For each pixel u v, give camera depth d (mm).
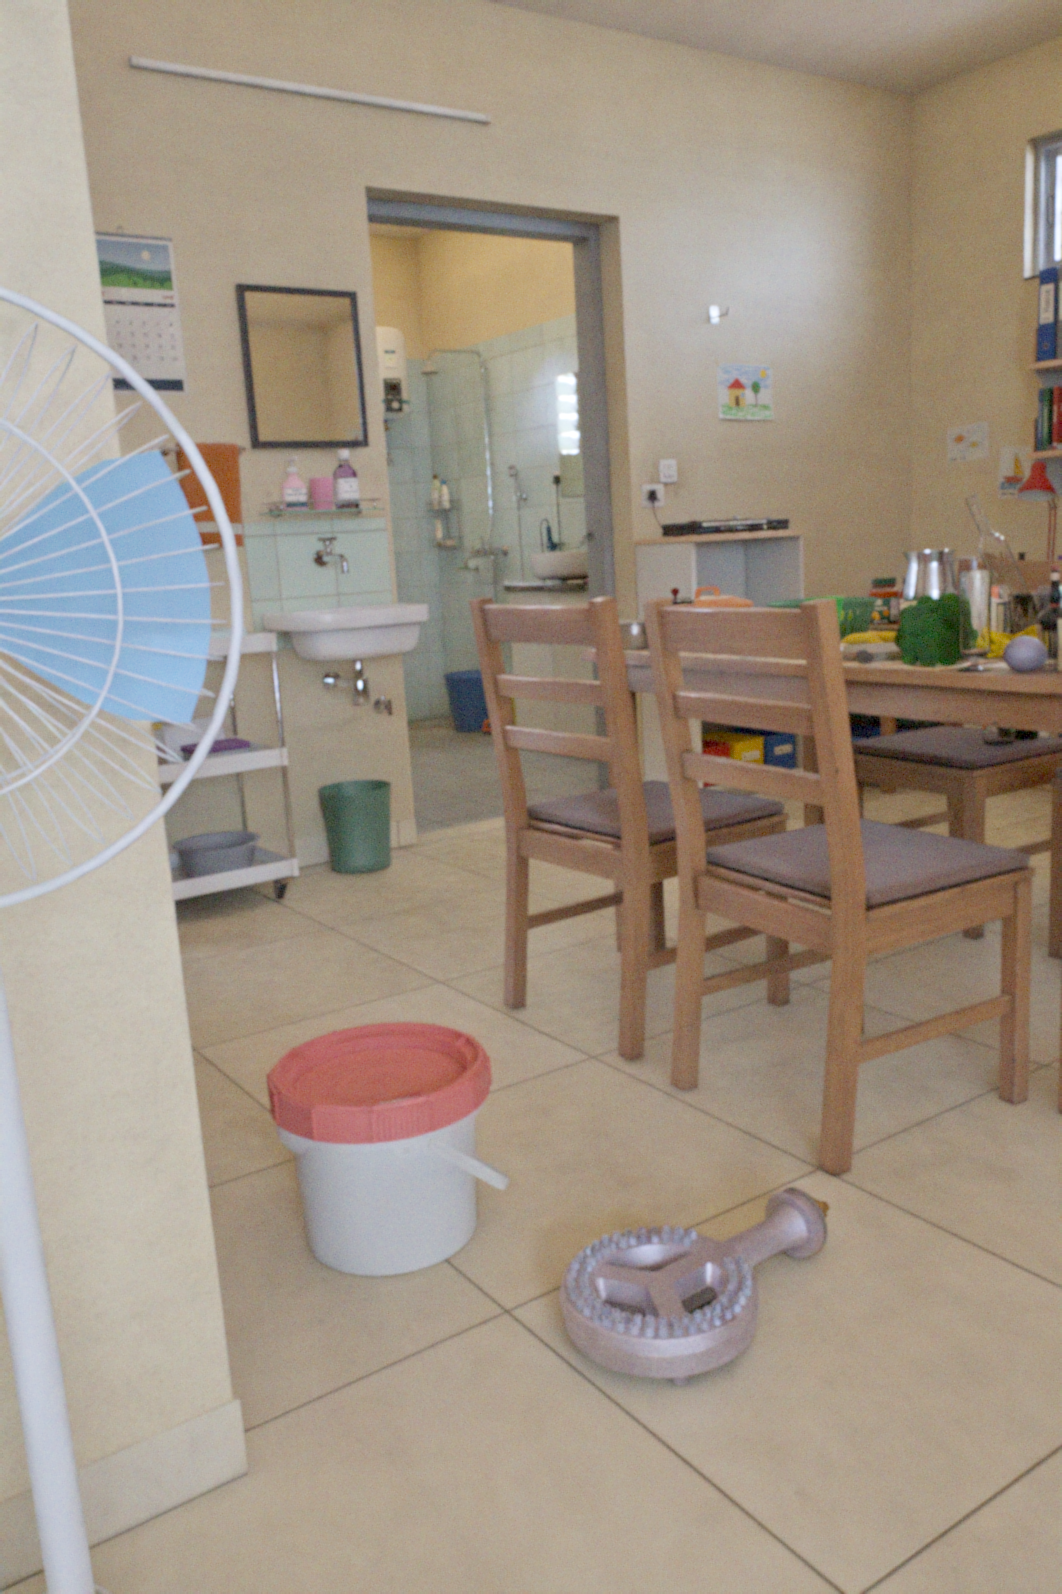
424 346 7372
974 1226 1830
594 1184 2013
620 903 2945
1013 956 2147
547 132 4356
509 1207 1958
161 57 3611
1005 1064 2198
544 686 2511
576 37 4373
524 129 4304
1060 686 1978
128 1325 1321
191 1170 1338
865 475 5467
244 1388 1567
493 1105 2319
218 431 3844
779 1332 1614
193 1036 2746
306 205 3908
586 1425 1465
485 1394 1529
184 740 3733
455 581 7494
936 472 5518
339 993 2961
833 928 1953
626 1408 1490
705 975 2937
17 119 1115
